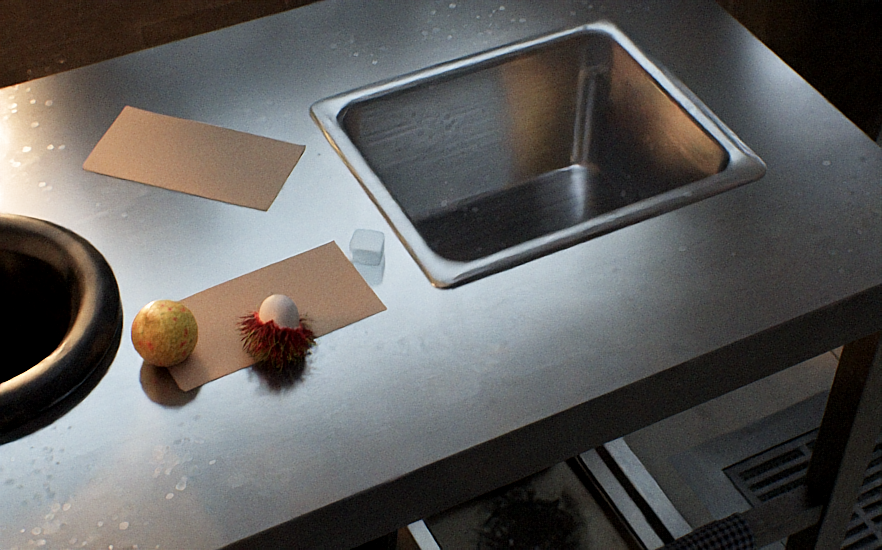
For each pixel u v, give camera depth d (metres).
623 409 1.111
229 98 1.337
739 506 2.063
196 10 2.444
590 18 1.425
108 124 1.308
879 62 2.398
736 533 1.432
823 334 1.180
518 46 1.391
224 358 1.109
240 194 1.242
